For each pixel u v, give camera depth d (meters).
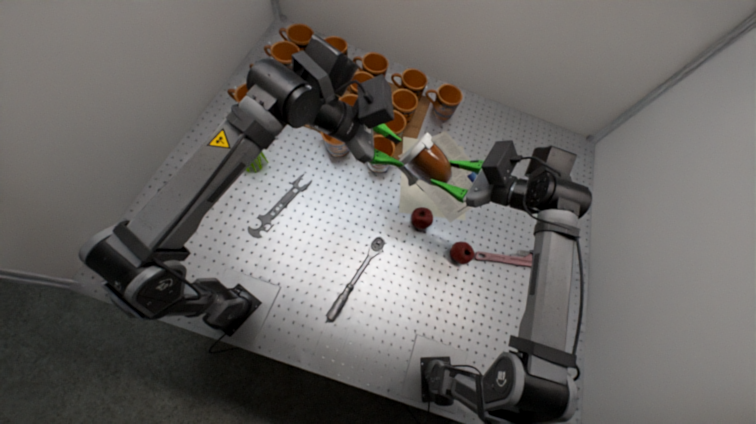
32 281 0.579
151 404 1.232
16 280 0.552
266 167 0.858
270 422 1.279
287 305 0.735
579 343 0.831
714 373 0.529
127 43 0.611
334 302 0.737
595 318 0.829
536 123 1.111
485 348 0.781
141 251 0.309
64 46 0.513
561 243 0.405
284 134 0.907
